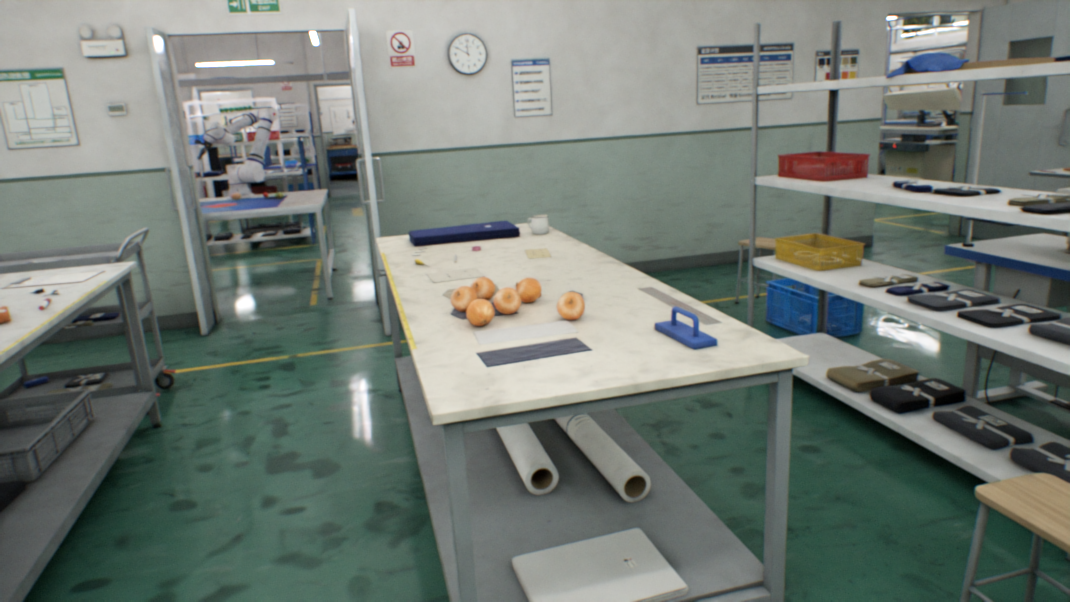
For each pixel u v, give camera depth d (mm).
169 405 3908
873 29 6320
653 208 6186
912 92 9752
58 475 2737
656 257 6304
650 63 5876
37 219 5013
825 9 6159
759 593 1879
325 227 10156
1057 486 1799
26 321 2444
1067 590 1835
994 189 2674
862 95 6447
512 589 1933
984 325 2527
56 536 2346
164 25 4933
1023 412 3236
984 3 6545
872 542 2370
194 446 3385
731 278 5947
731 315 4935
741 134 6234
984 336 2433
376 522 2658
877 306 2921
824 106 6376
